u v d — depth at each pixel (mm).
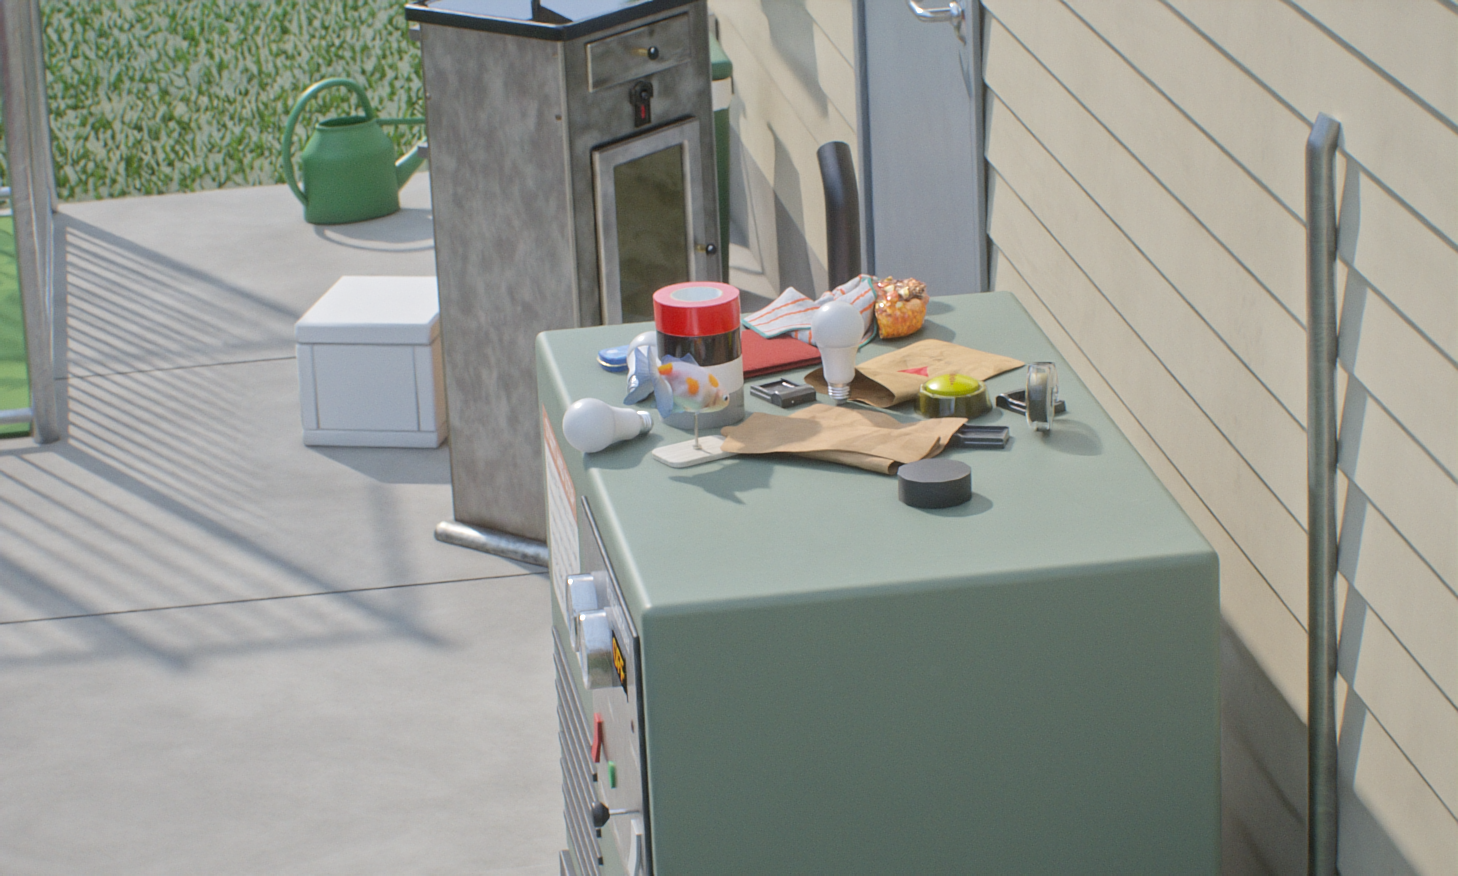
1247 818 4962
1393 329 4215
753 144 8499
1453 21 3926
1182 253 5046
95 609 6826
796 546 4416
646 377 4665
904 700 4338
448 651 6580
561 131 6676
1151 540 4385
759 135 8428
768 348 5041
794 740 4332
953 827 4390
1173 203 5086
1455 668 4091
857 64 7102
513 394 6906
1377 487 4302
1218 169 4849
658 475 4654
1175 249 5078
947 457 4668
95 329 8347
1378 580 4333
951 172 6427
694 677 4294
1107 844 4423
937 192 6556
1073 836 4414
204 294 8547
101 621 6772
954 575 4316
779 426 4735
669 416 4812
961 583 4311
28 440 7687
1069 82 5557
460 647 6594
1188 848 4440
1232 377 4873
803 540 4433
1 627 6764
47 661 6610
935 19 6205
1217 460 4976
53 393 7651
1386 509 4272
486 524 7031
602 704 4691
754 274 8499
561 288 6770
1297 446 4618
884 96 6943
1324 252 4353
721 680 4300
